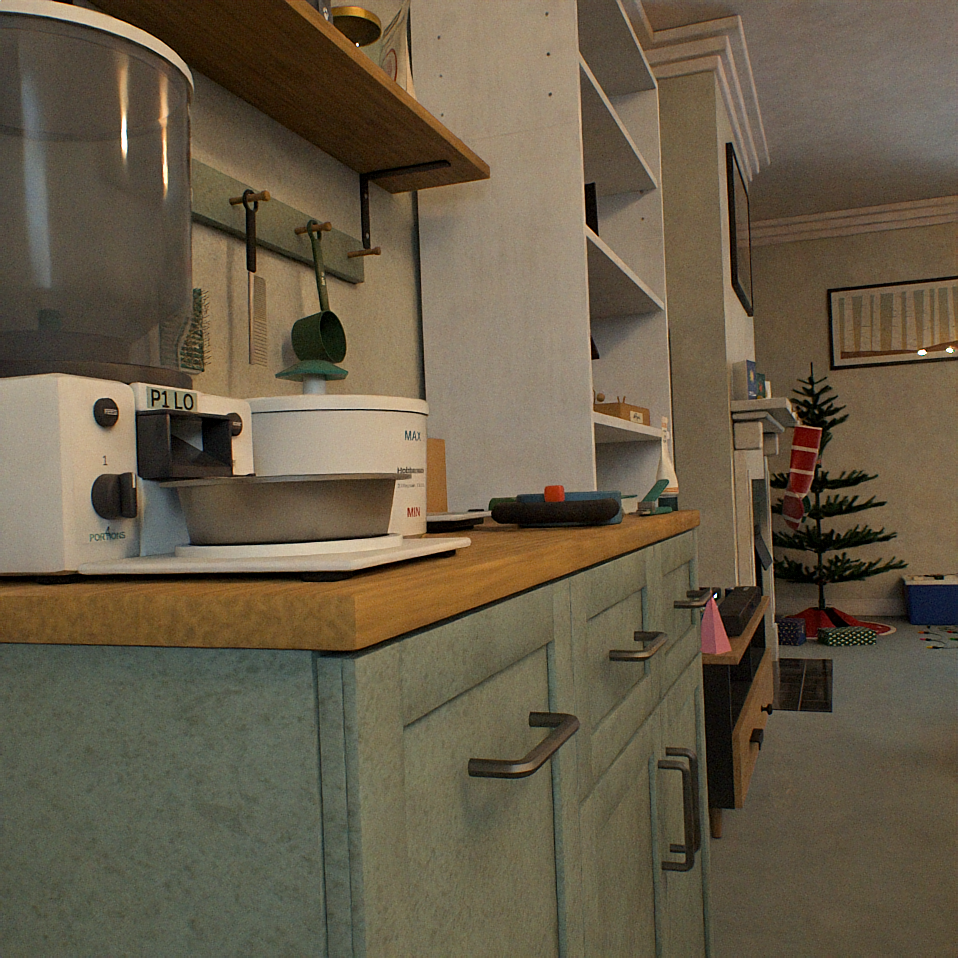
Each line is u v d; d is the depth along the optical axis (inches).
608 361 89.68
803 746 120.56
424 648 18.55
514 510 35.92
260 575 20.23
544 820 26.32
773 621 180.65
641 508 48.19
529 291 60.16
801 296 236.39
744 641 95.74
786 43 140.47
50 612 17.80
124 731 17.47
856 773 108.79
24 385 19.82
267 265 46.67
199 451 24.01
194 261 41.28
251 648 16.40
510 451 60.68
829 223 231.98
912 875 80.62
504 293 60.74
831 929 71.59
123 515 20.40
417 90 62.73
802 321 236.35
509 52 60.50
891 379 229.41
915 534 227.83
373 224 57.84
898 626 212.09
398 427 30.95
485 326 61.20
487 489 61.24
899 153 190.77
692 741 52.27
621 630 36.52
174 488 22.98
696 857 51.94
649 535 40.19
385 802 16.72
